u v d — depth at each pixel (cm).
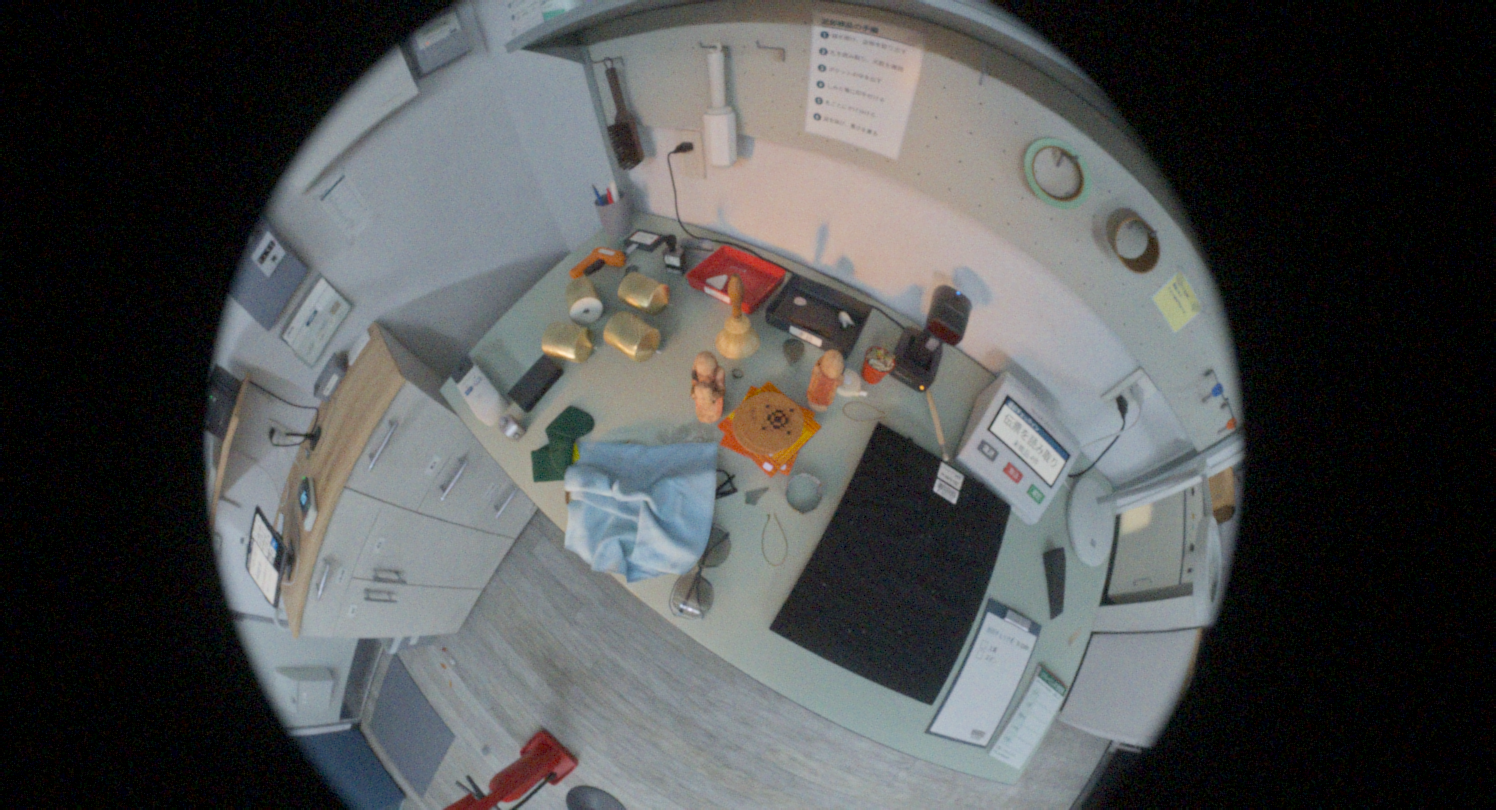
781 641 42.7
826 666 40.9
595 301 60.0
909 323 61.0
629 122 46.7
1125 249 17.0
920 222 43.2
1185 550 44.6
